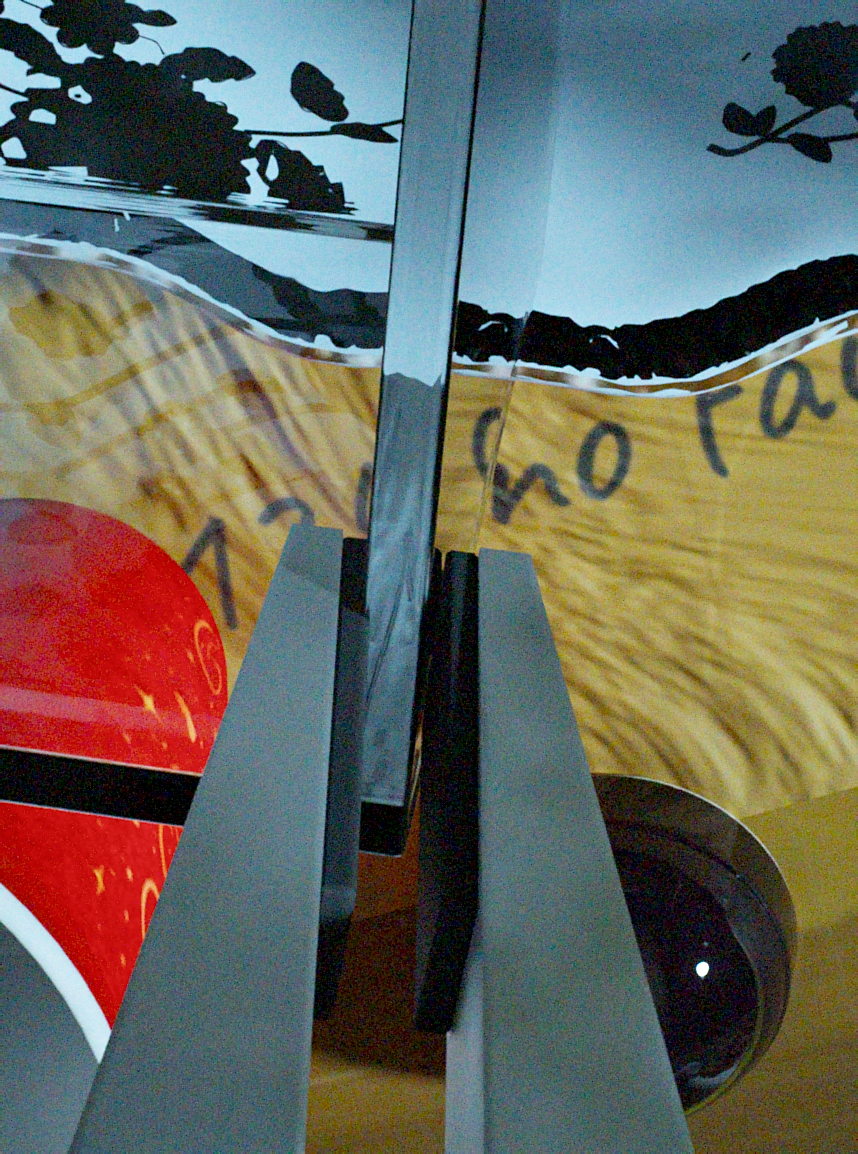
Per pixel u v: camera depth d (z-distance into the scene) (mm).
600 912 145
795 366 346
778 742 365
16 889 269
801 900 373
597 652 364
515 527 359
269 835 146
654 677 364
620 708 366
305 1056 132
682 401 350
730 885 358
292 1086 131
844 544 353
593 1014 138
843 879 371
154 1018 133
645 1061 136
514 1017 137
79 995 264
